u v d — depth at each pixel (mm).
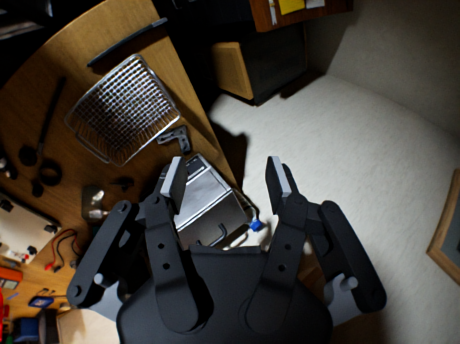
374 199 417
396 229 340
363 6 409
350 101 686
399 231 332
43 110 158
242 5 393
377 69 574
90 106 199
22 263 234
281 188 91
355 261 54
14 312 268
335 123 639
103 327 411
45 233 239
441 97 350
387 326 212
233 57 643
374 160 485
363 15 442
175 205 99
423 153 407
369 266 51
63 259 313
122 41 169
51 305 372
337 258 62
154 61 216
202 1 498
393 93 571
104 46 164
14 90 116
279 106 812
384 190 417
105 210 320
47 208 231
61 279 342
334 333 262
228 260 62
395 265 290
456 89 276
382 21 391
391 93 581
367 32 487
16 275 216
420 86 419
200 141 360
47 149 188
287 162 608
